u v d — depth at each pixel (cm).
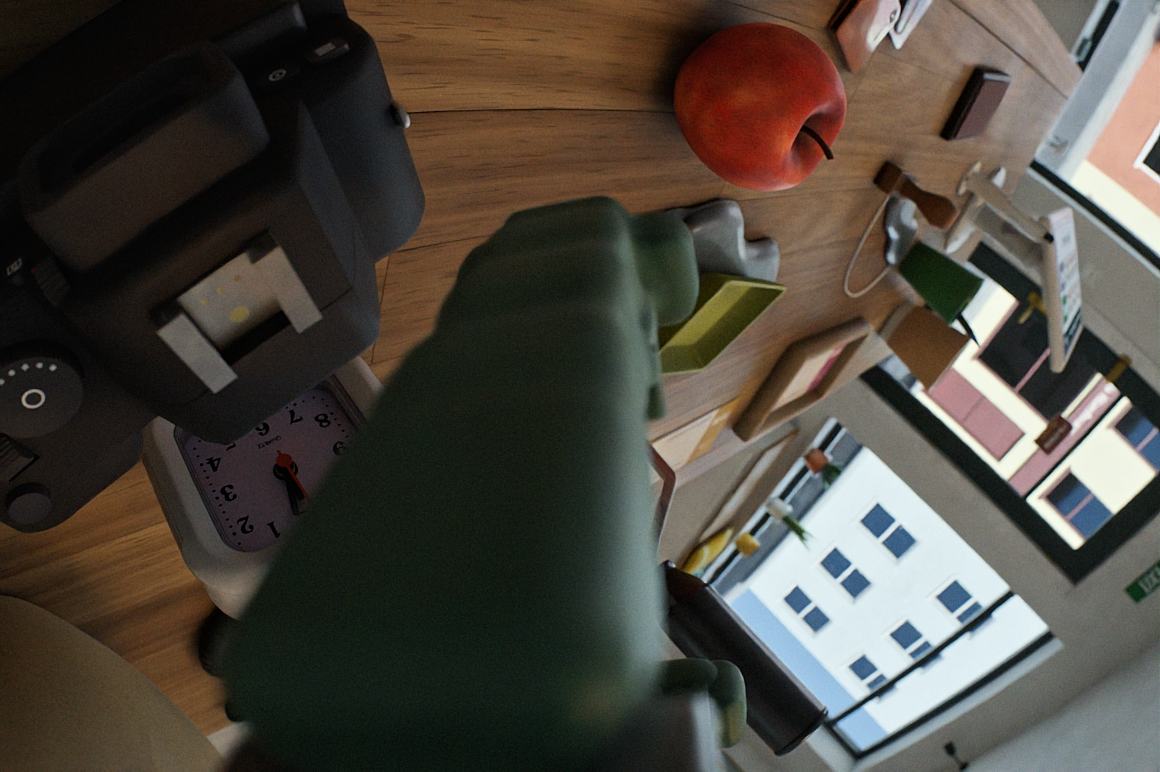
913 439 329.8
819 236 50.3
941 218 48.0
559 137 25.0
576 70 23.0
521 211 9.8
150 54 9.9
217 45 9.8
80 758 14.4
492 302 6.0
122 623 26.8
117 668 19.6
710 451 72.6
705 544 417.0
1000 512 301.2
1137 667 244.7
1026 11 48.0
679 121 26.5
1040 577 291.5
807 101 23.3
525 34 20.4
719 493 387.4
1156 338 226.4
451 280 26.9
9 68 11.0
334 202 11.1
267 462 21.0
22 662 16.2
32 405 9.8
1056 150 243.1
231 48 10.0
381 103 11.5
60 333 9.7
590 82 23.9
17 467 10.3
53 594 22.5
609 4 21.6
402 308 26.1
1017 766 277.4
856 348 79.0
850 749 437.7
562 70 22.6
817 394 84.0
